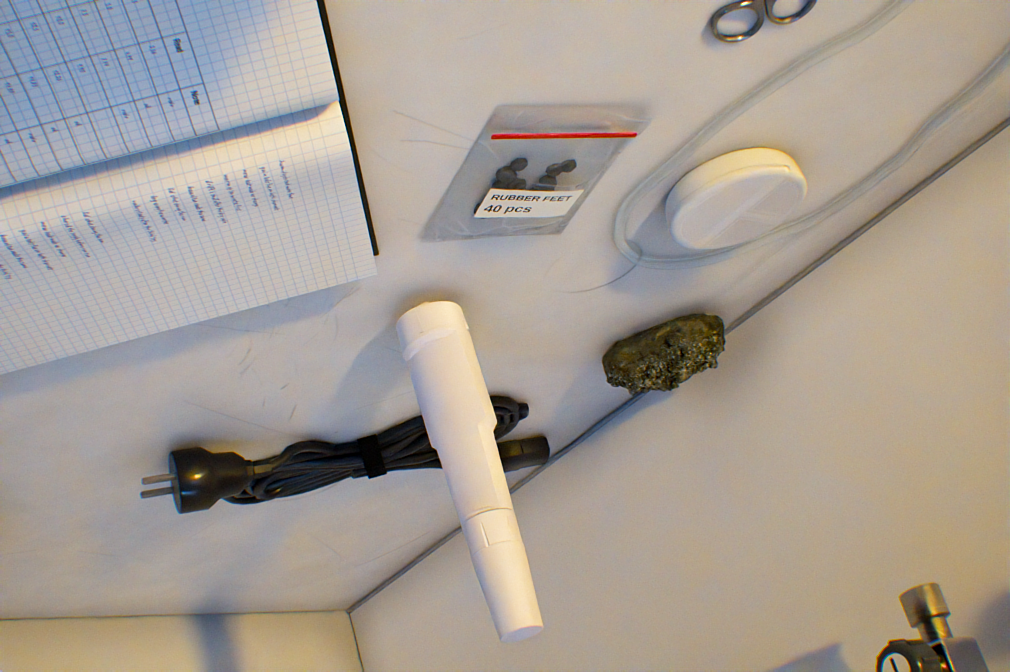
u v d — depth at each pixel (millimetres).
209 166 740
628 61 789
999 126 938
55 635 1201
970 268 949
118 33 658
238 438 1030
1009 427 923
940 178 968
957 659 867
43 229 742
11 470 985
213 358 933
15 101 676
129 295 823
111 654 1220
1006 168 936
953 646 870
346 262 851
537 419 1127
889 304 988
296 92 711
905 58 853
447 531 1265
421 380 920
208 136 738
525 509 1211
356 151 791
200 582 1221
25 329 825
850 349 1007
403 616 1307
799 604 1021
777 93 849
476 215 854
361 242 838
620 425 1146
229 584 1240
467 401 903
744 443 1063
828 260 1024
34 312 813
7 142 692
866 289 1001
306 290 865
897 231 988
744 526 1058
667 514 1107
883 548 978
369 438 1074
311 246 829
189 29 667
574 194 858
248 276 837
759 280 1032
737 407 1069
